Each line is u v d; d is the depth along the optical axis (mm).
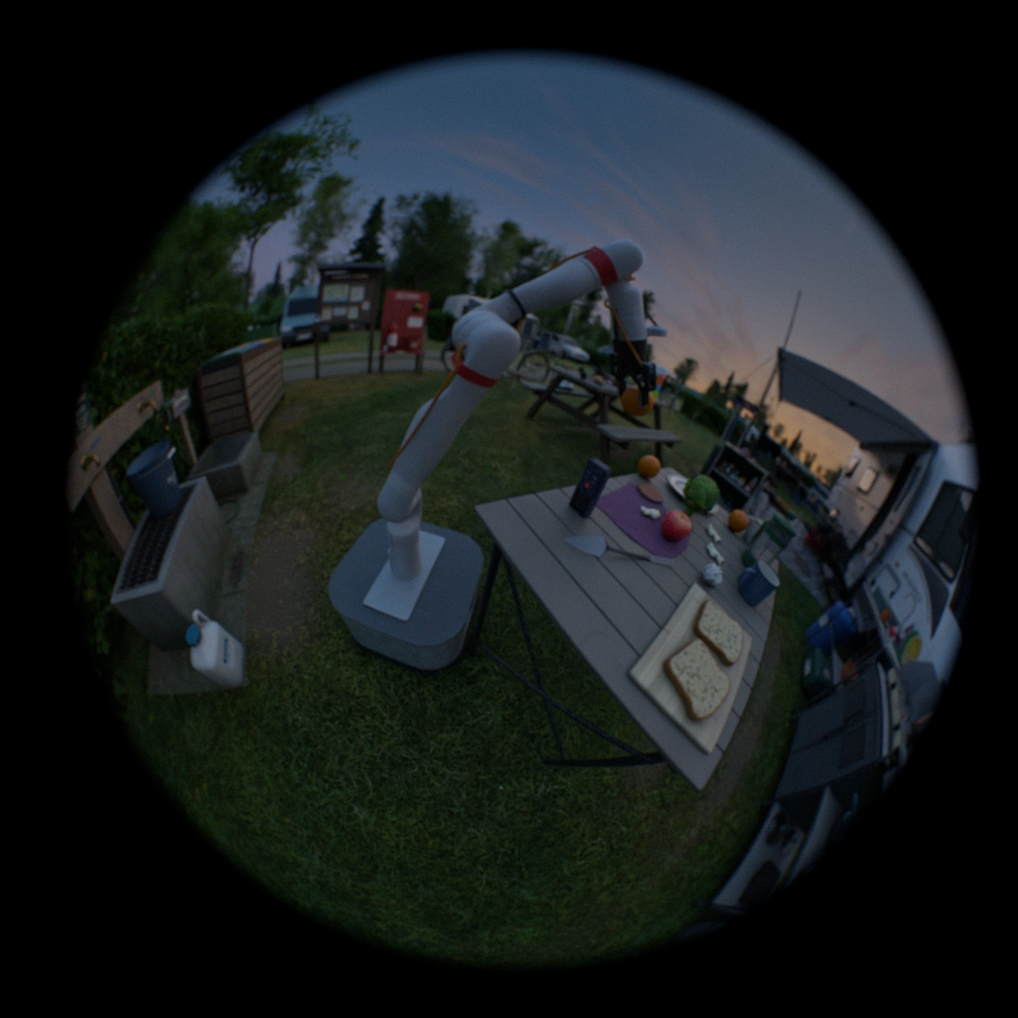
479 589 1148
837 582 1551
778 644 1154
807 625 1339
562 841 371
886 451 1184
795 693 812
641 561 479
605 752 668
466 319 340
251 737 319
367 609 642
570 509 557
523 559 416
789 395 3113
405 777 479
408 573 735
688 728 220
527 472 2070
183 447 774
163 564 281
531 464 2180
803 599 1635
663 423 5920
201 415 1007
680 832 339
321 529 1131
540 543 454
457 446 2138
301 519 1130
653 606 395
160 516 350
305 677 603
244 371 1054
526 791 526
